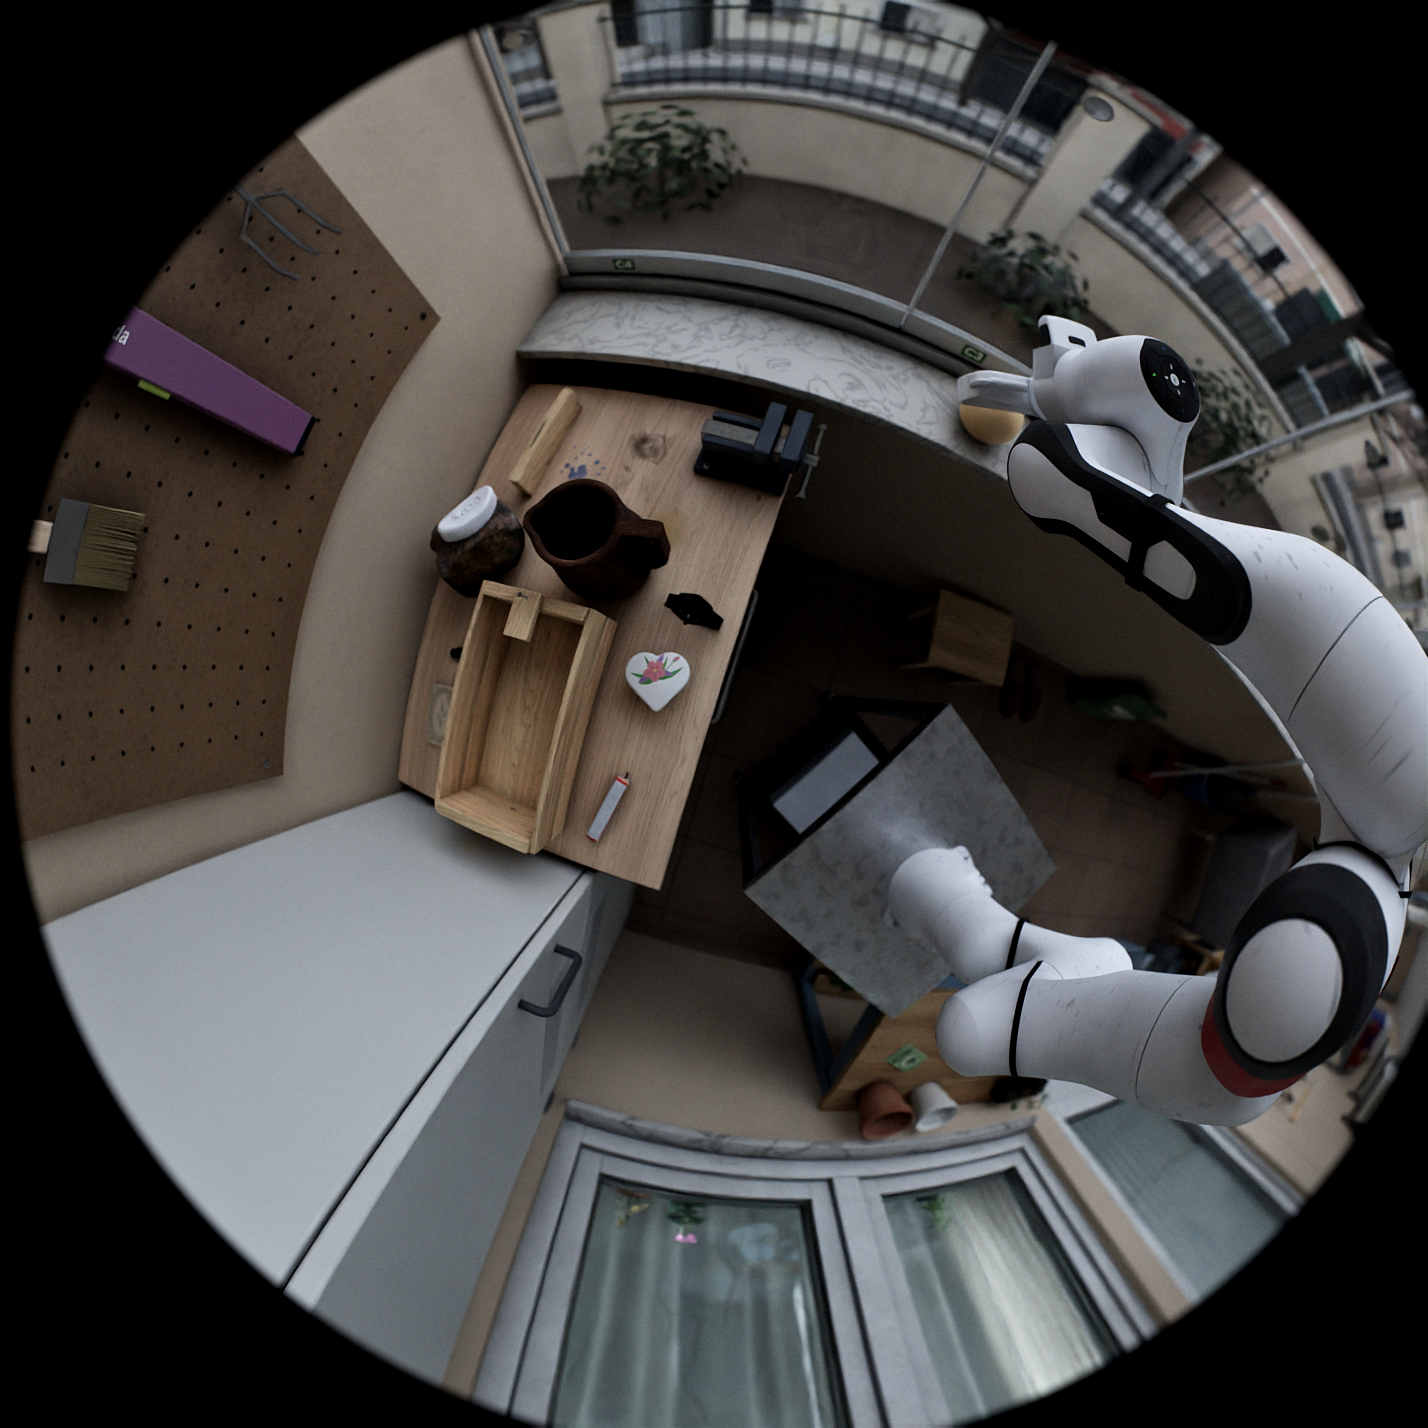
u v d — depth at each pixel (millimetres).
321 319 125
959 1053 274
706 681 579
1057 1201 372
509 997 311
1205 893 1350
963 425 497
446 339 316
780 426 465
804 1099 829
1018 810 638
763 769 1297
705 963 1394
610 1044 864
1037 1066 219
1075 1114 720
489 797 536
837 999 1353
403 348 253
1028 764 1552
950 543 945
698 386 633
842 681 1493
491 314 356
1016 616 1207
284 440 163
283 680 286
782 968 1485
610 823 586
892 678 1501
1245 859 1096
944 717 621
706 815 1504
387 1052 173
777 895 627
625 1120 612
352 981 211
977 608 1173
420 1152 120
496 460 539
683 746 583
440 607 552
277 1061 90
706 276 425
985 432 451
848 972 644
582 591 474
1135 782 1597
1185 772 1210
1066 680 1537
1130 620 828
